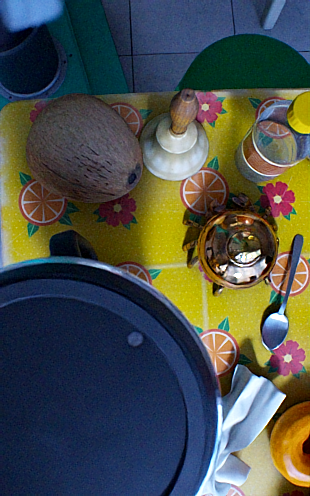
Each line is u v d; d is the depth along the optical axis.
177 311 0.209
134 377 0.197
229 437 0.469
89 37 1.125
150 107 0.497
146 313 0.197
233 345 0.489
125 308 0.197
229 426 0.470
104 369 0.197
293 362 0.491
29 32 0.775
